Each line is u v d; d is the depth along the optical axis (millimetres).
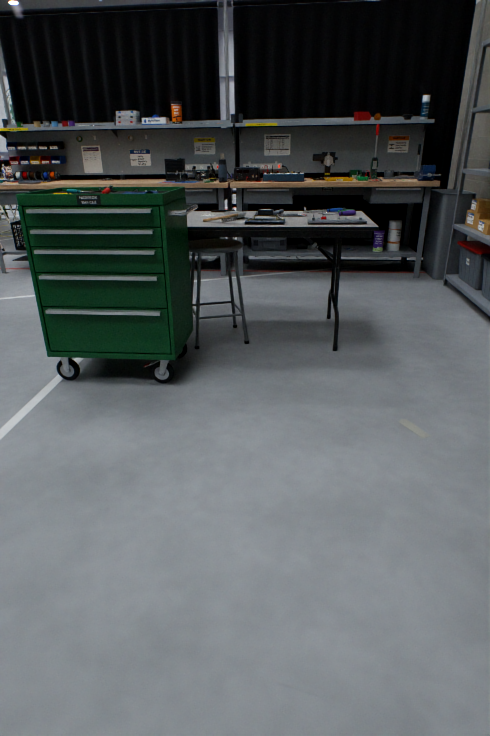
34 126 4762
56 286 2317
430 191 4235
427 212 4309
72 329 2404
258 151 4825
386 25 4447
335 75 4670
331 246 5005
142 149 4922
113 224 2166
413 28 4428
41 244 2237
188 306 2672
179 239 2414
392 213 5112
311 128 4693
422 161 4858
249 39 4605
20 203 2166
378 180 4331
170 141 4867
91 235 2196
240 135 4780
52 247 2239
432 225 4509
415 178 4470
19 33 4752
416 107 4717
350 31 4488
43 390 2478
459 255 4367
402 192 4260
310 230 2581
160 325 2348
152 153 4931
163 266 2224
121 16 4612
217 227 2622
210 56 4692
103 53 4741
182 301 2521
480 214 3714
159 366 2491
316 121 4457
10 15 4701
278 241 4786
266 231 2636
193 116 4896
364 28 4451
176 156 4920
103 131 4890
